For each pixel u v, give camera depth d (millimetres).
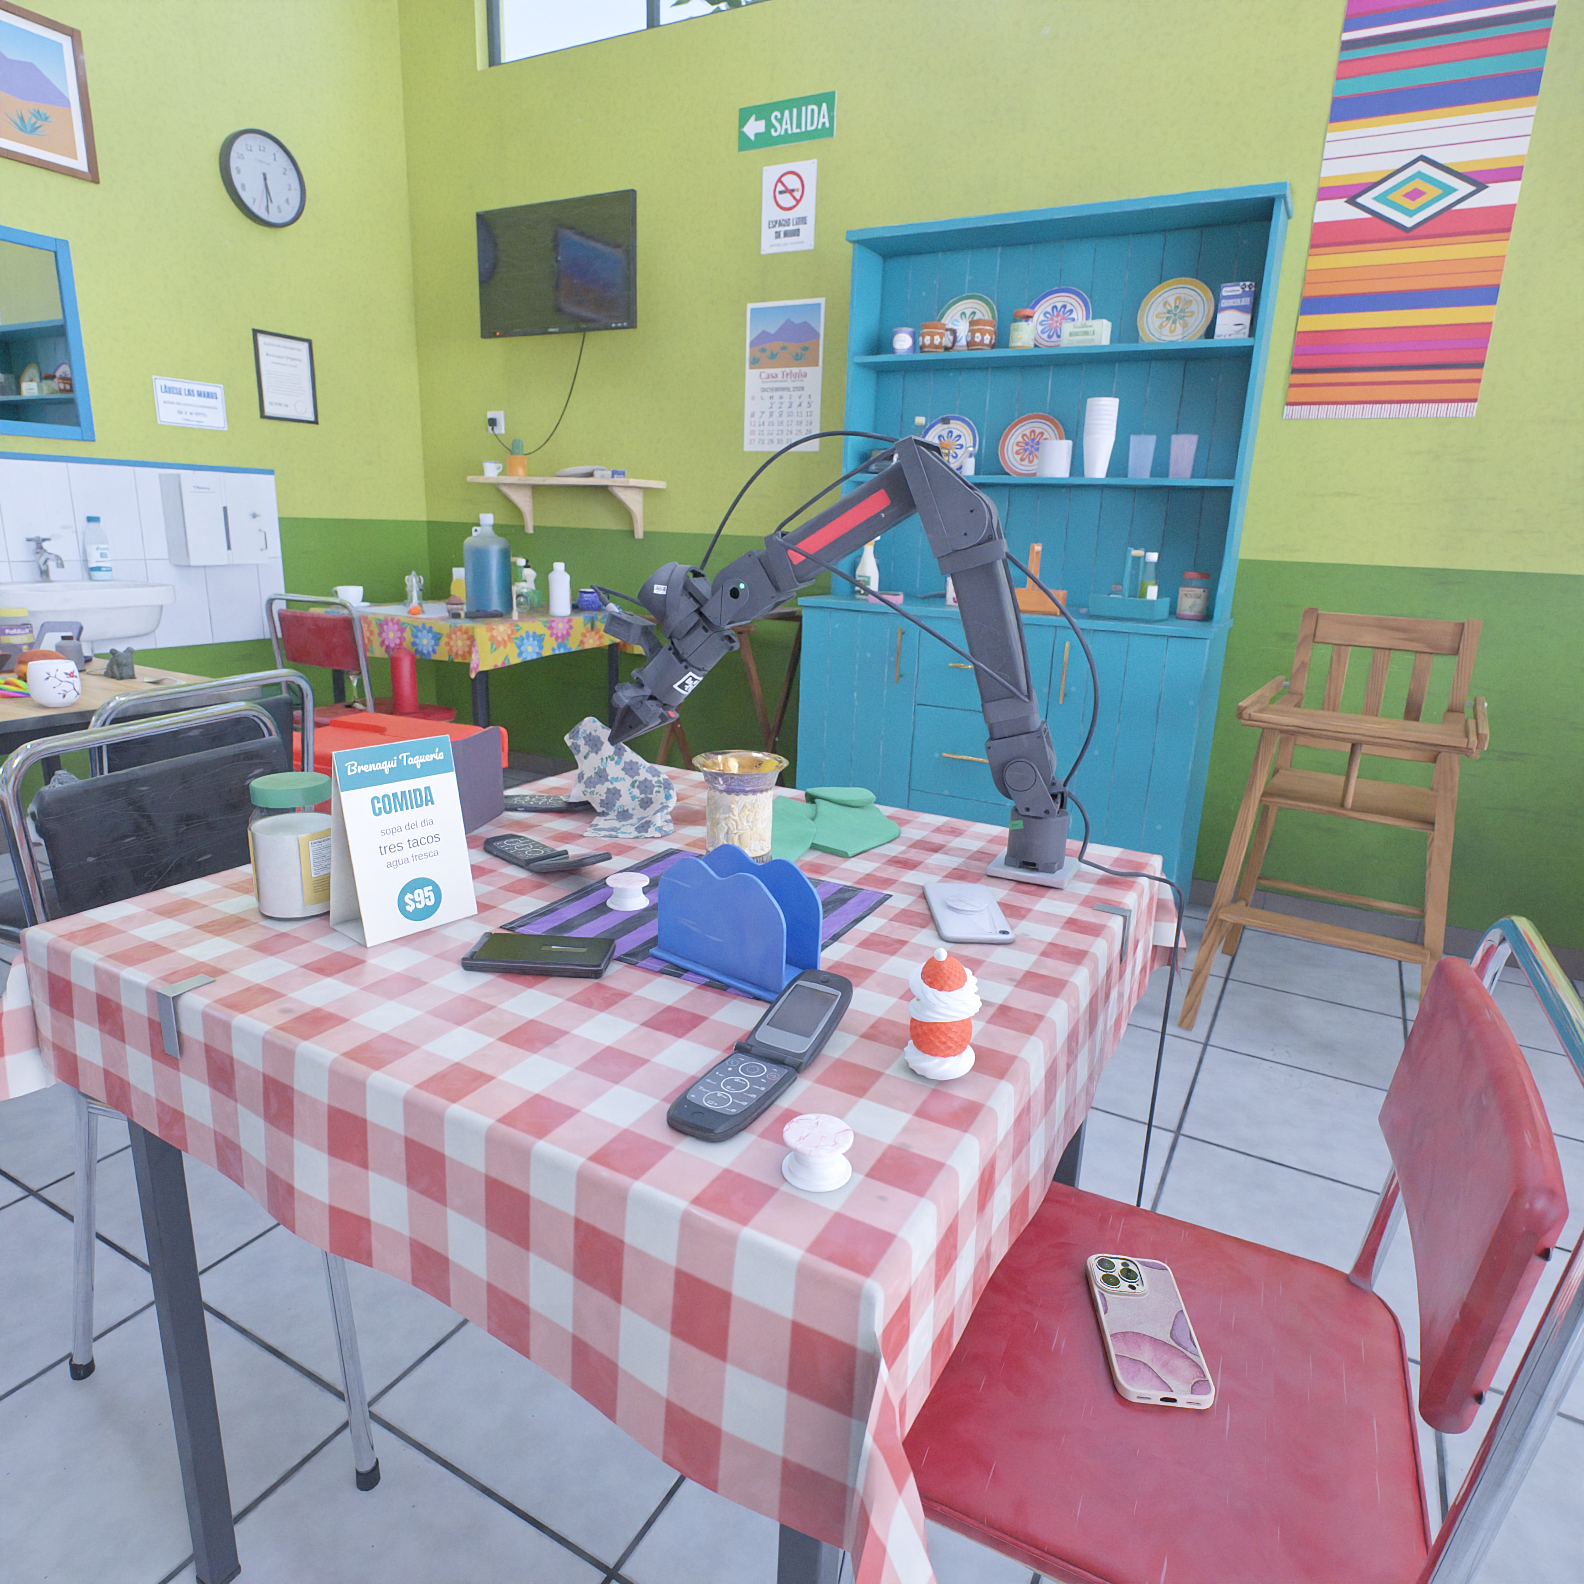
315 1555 1089
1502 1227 534
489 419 4040
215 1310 1412
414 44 3878
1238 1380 799
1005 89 2896
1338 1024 2372
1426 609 2662
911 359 2994
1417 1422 1306
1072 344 2807
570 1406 1282
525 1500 1158
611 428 3805
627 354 3702
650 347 3648
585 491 3925
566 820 1202
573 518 3982
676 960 819
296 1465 1190
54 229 3019
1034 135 2885
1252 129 2629
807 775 3201
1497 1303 537
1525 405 2475
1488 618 2600
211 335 3465
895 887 1021
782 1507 532
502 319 3729
